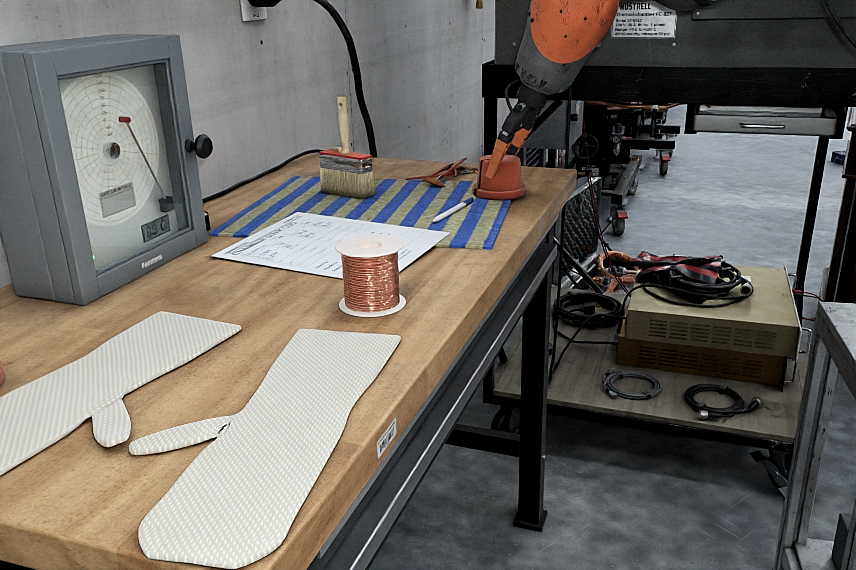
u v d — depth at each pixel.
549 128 2.006
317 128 1.880
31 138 0.910
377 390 0.765
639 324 2.135
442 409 0.973
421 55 2.474
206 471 0.634
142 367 0.805
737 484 1.973
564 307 2.586
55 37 1.125
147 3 1.292
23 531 0.591
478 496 1.946
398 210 1.325
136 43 1.015
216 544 0.553
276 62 1.678
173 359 0.820
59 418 0.716
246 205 1.389
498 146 1.315
